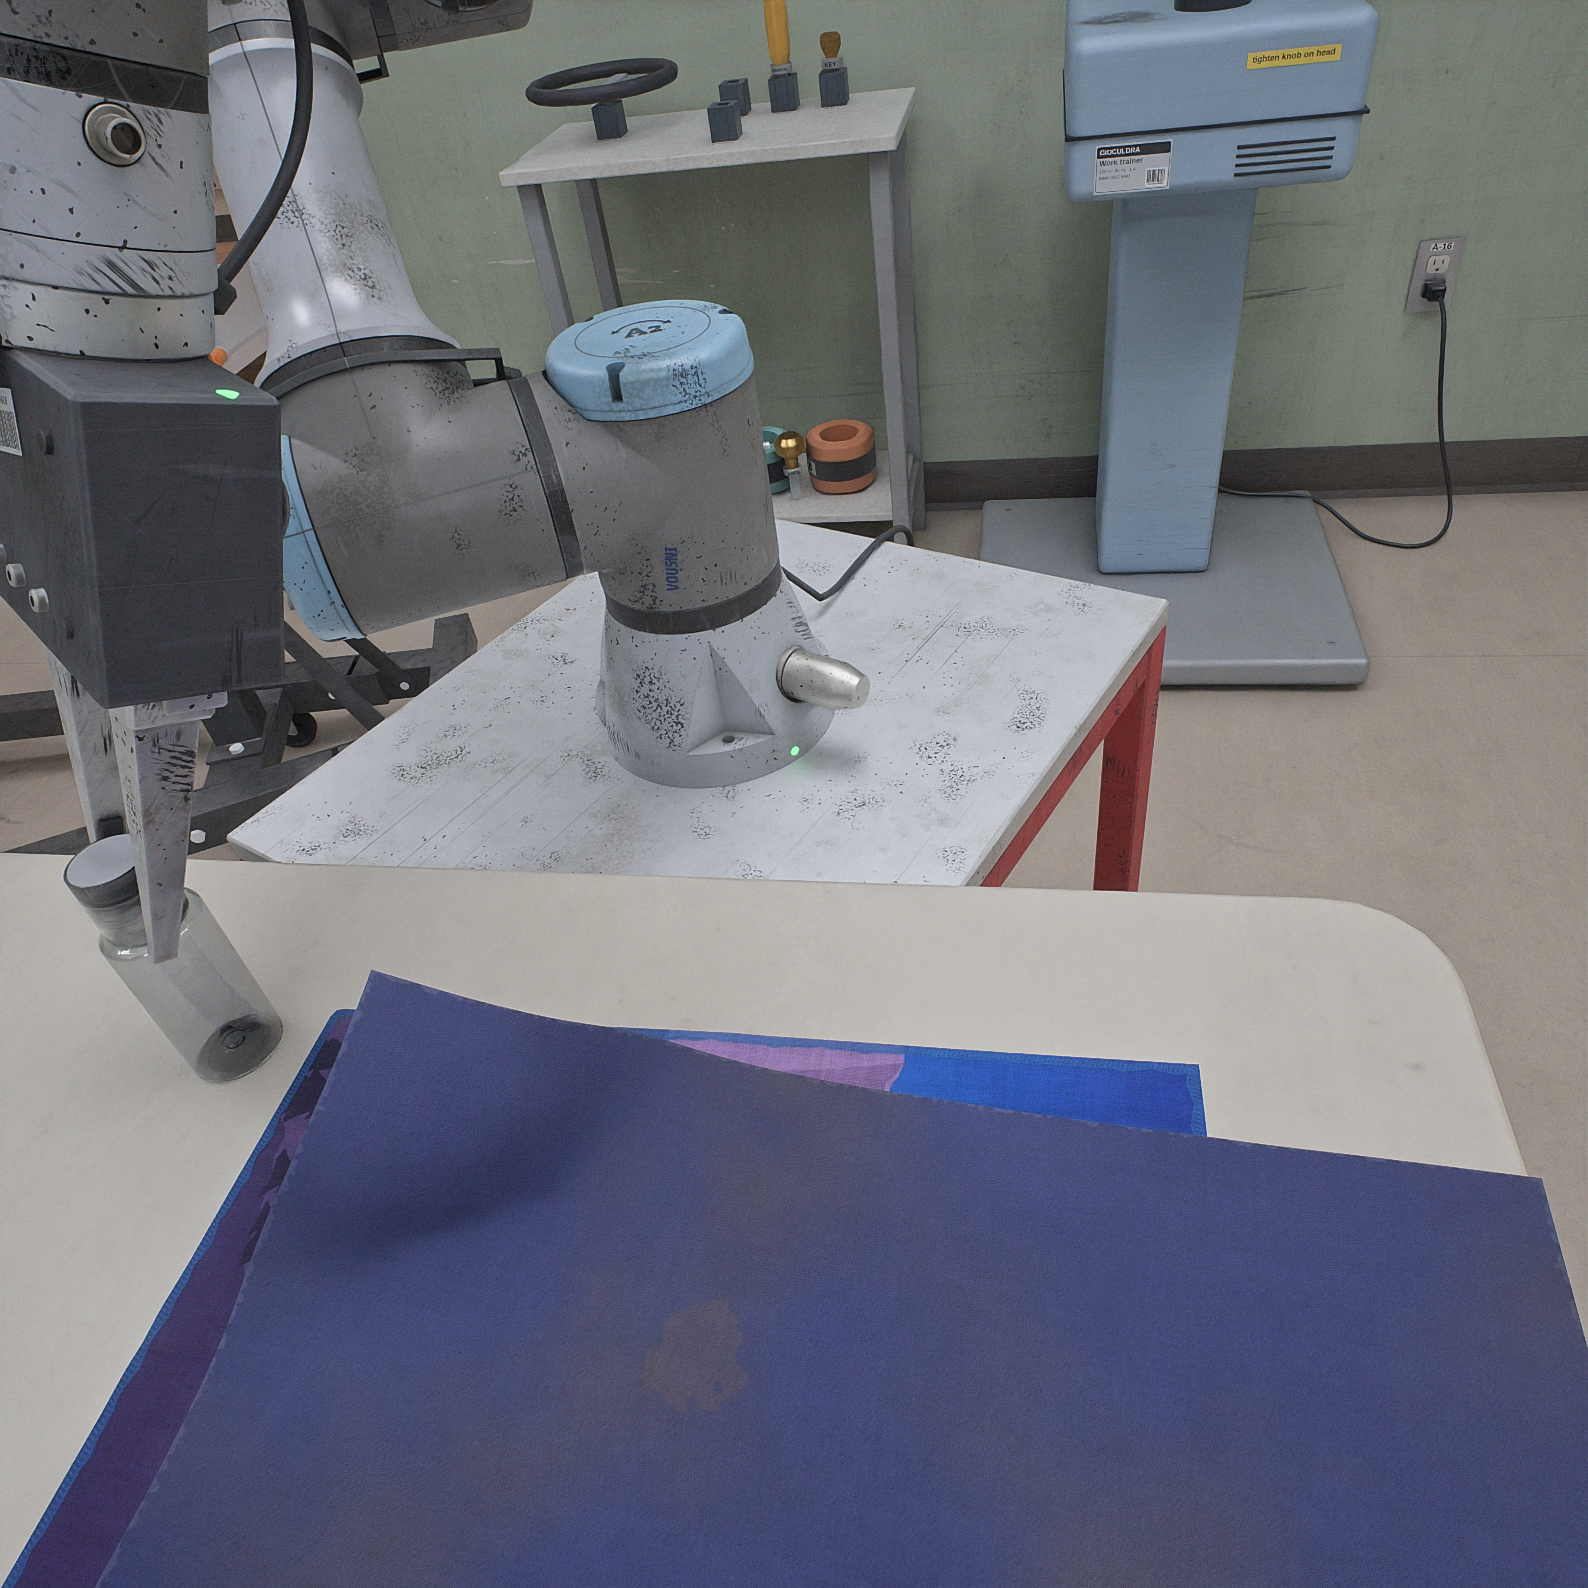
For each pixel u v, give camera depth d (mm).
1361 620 1899
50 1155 409
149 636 286
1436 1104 359
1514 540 2022
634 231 2098
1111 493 1882
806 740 590
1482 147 1804
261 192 474
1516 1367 299
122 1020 454
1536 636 1812
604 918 464
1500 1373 299
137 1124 414
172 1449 323
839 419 2272
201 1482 316
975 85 1860
